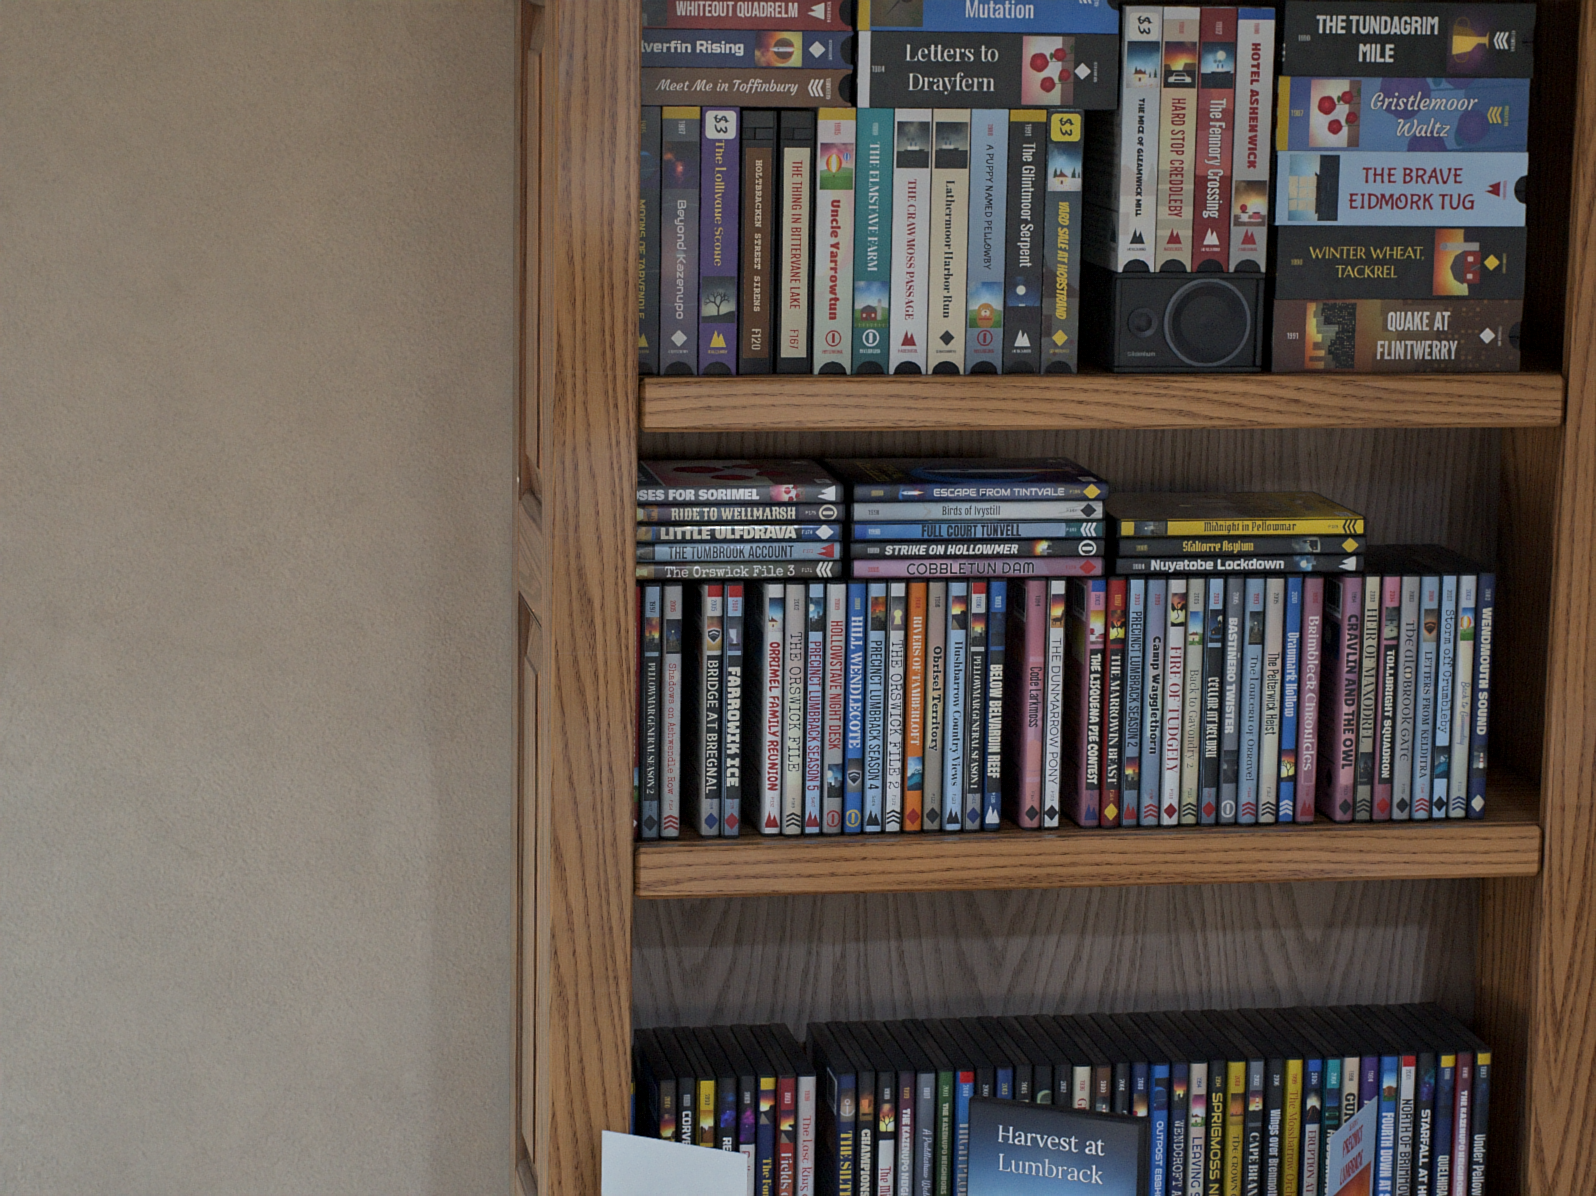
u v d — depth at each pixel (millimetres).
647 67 2733
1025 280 2803
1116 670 2867
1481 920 3206
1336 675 2908
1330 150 2827
